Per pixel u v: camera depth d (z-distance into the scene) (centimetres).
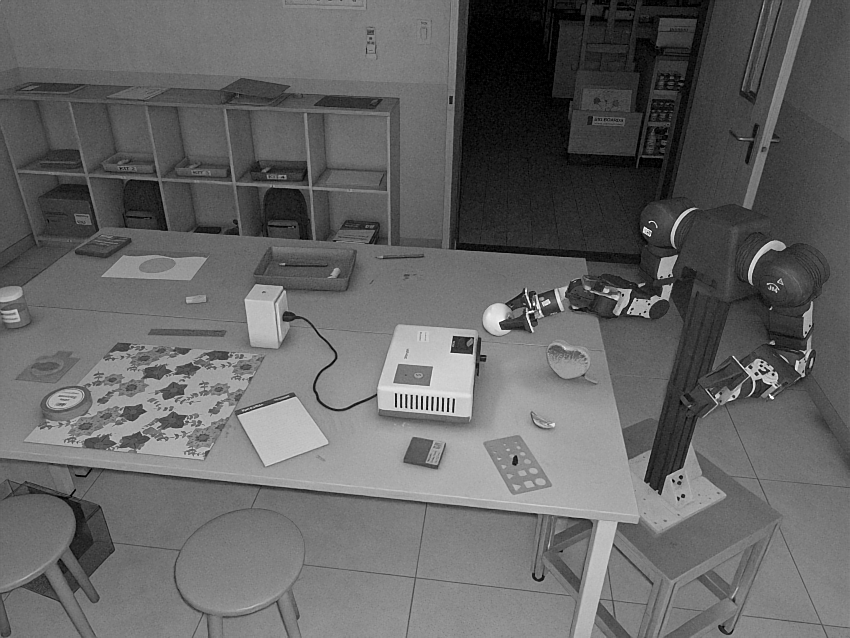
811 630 192.1
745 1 284.3
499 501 134.5
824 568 210.9
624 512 132.2
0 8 369.5
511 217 462.3
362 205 402.1
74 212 395.7
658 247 152.2
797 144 320.5
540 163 569.5
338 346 182.8
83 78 385.1
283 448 145.7
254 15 355.9
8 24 374.7
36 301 201.8
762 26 270.5
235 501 231.7
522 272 223.6
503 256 234.3
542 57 1035.7
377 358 178.0
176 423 153.2
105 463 143.2
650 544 159.0
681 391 156.3
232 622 191.6
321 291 210.0
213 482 239.4
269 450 145.1
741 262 132.1
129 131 396.7
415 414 153.2
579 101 566.0
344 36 355.6
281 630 189.7
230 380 167.9
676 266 145.0
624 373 301.9
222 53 368.1
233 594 148.0
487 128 665.8
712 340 148.8
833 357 272.9
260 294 176.6
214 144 394.2
